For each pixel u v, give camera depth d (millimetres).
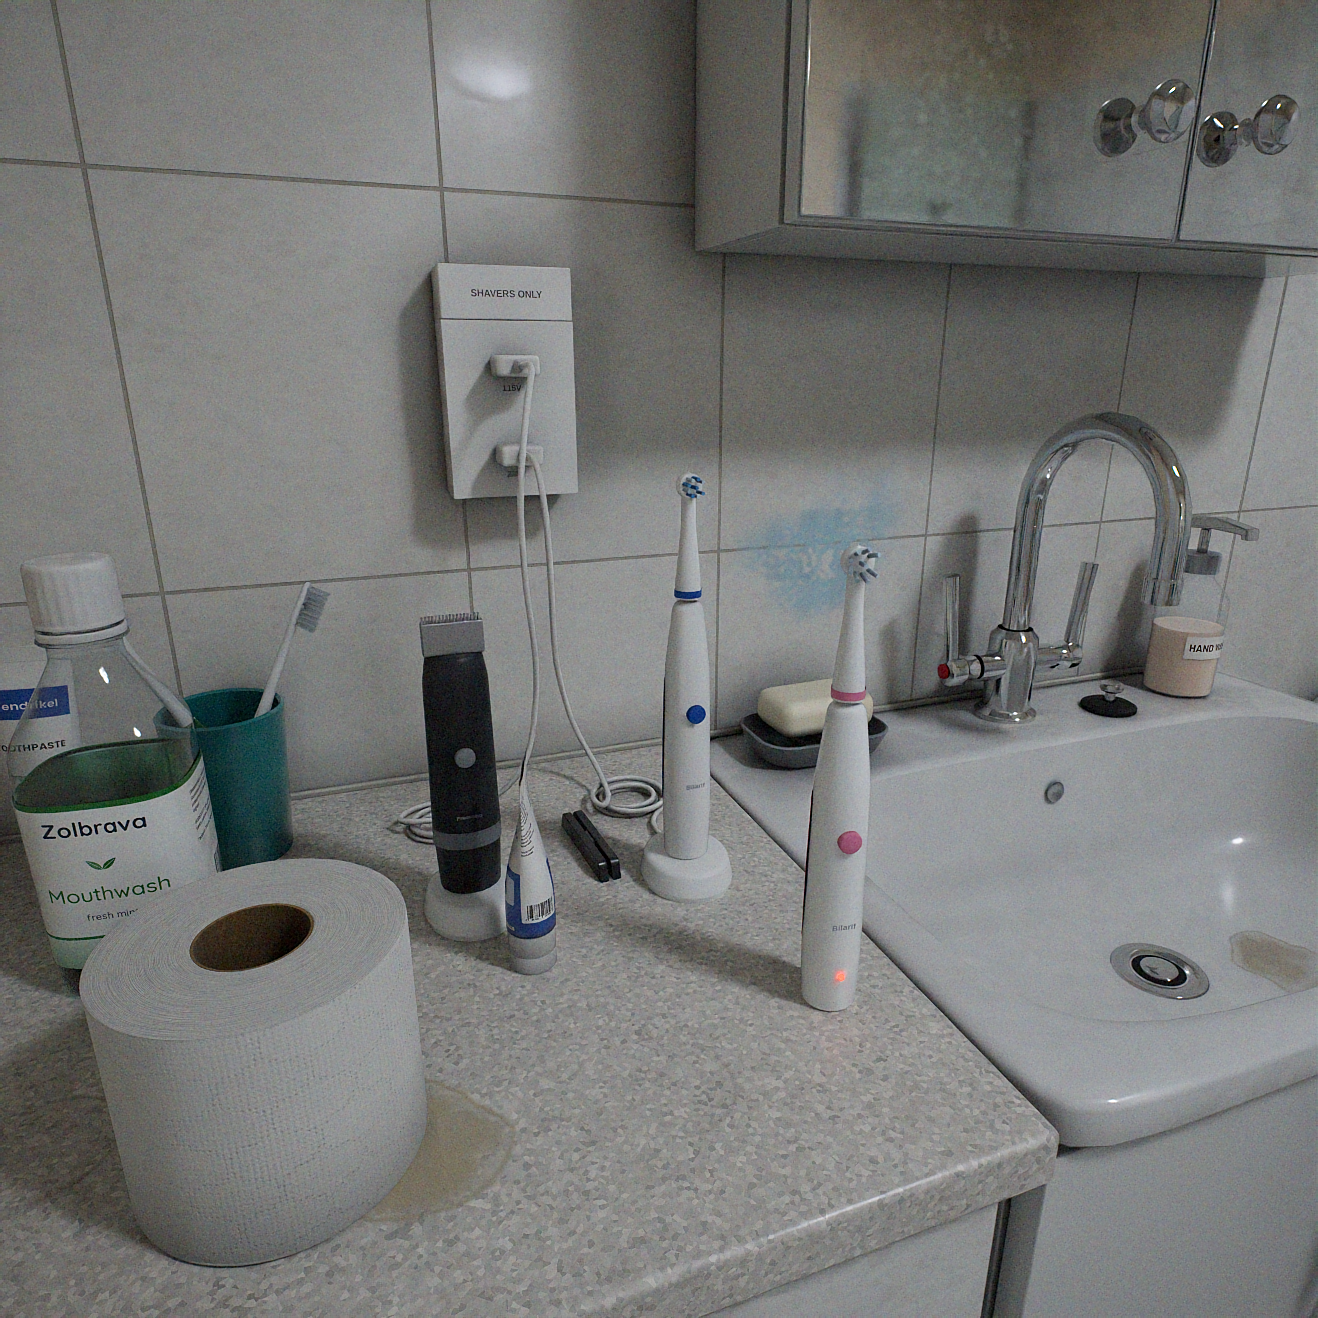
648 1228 329
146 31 501
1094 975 681
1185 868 813
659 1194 343
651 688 738
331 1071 308
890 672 820
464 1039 422
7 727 515
